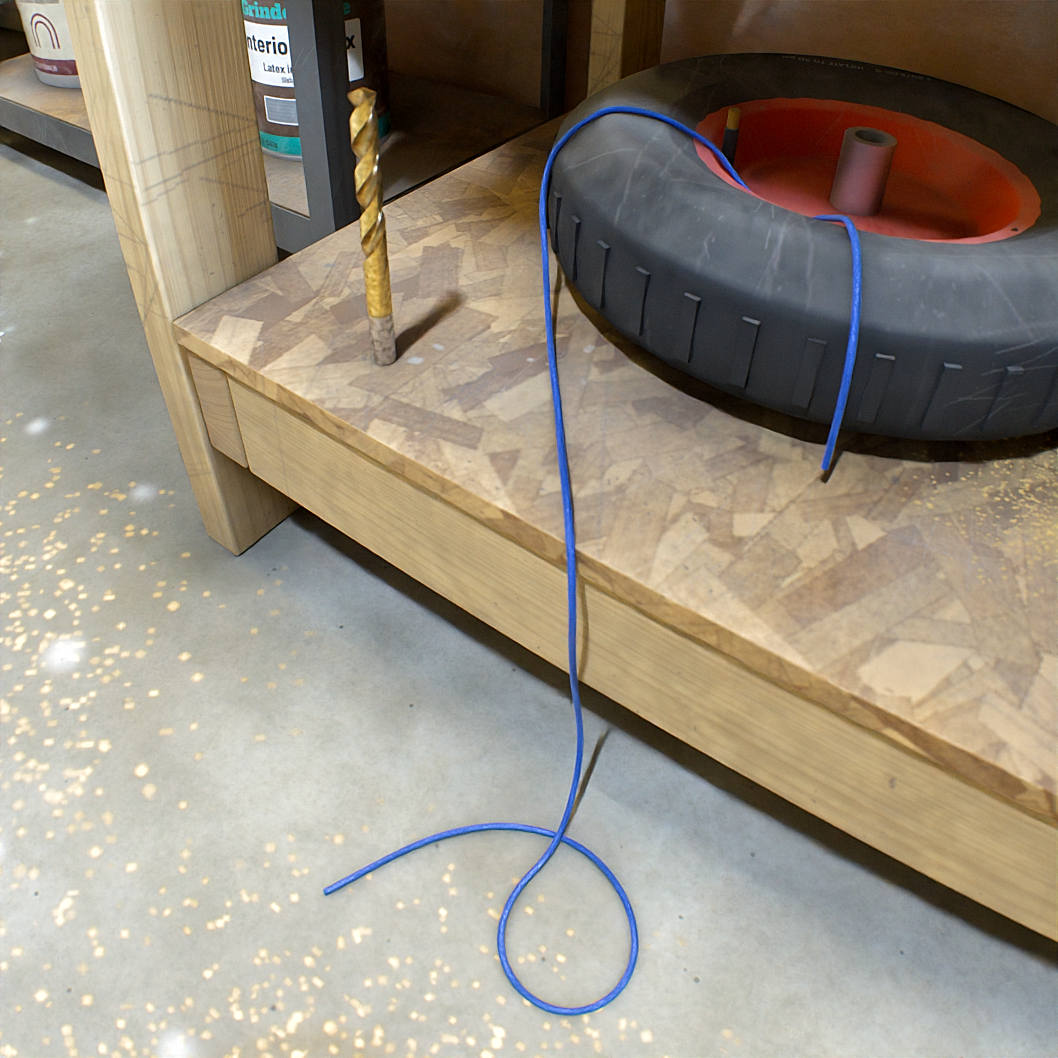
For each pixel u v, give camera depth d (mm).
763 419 425
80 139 1005
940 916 415
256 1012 375
